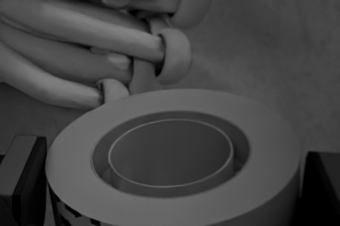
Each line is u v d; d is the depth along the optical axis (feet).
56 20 0.924
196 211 0.564
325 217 0.547
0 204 0.515
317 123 1.270
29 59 0.968
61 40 0.967
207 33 1.218
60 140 0.659
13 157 0.597
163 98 0.688
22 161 0.590
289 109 1.256
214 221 0.553
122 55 0.993
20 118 1.120
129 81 0.986
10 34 0.962
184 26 1.028
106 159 0.667
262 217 0.566
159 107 0.678
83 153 0.640
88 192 0.598
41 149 0.623
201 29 1.215
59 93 0.949
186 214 0.563
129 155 0.666
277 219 0.579
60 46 0.967
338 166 0.589
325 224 0.546
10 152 0.606
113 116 0.677
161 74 0.944
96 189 0.600
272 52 1.252
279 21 1.259
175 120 0.660
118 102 0.693
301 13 1.272
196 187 0.592
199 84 1.209
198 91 0.689
